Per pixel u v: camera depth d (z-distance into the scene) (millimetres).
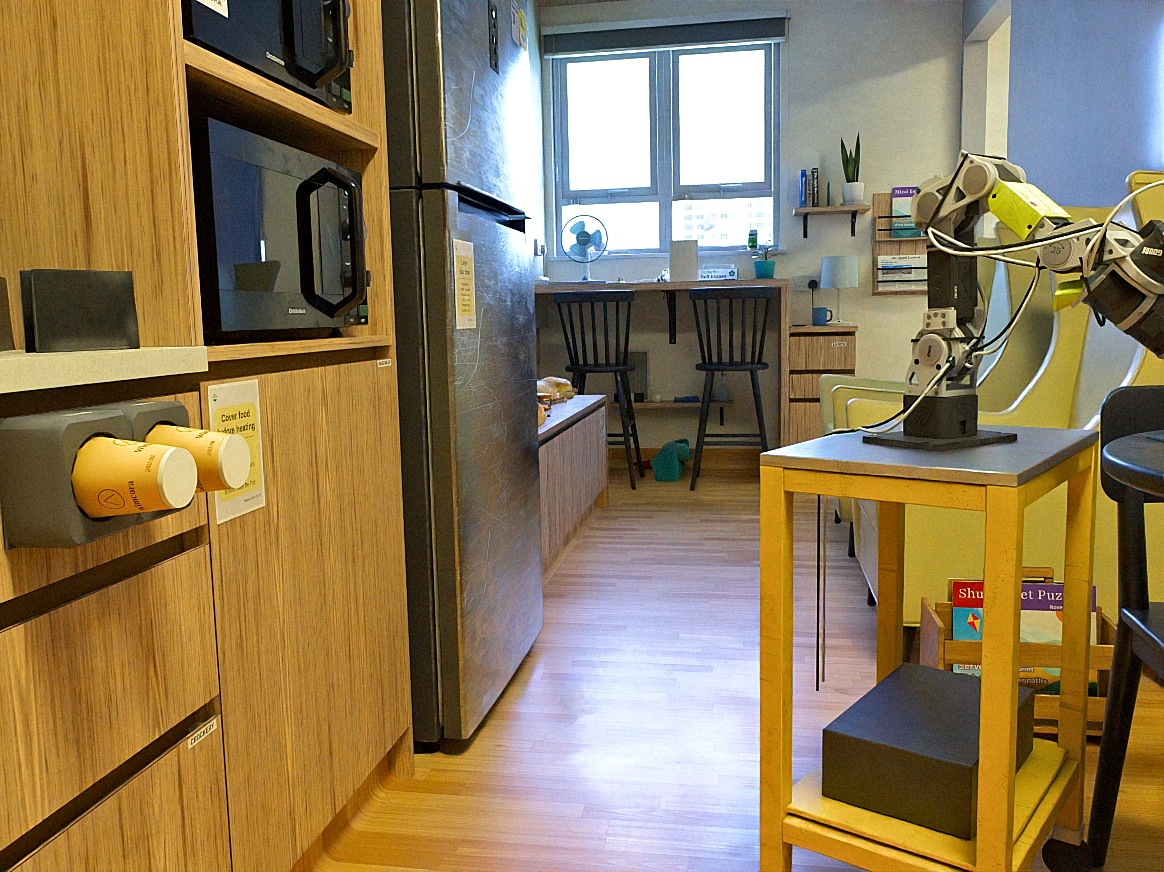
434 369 1909
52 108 1160
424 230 1879
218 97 1341
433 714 2000
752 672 2456
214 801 1216
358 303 1585
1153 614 1440
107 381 994
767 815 1355
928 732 1348
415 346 1911
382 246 1787
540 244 5444
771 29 5303
